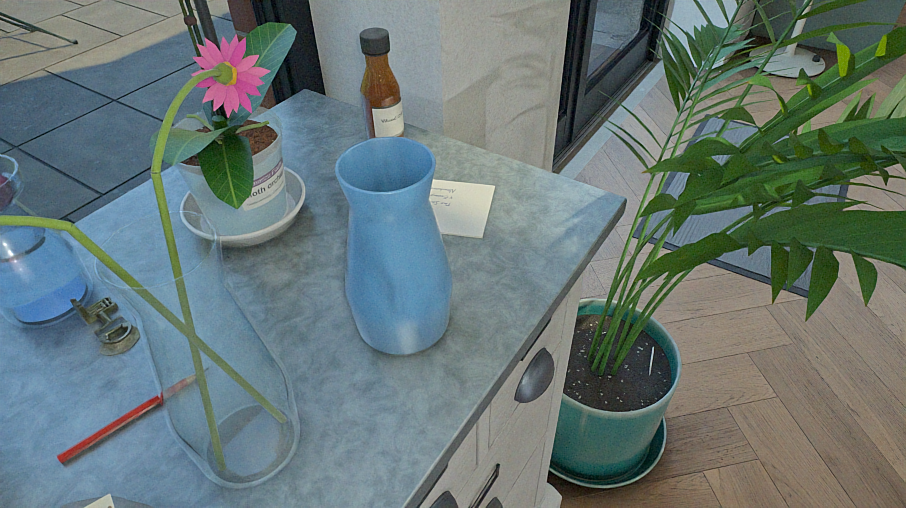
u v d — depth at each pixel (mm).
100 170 2284
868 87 2626
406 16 784
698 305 1715
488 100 950
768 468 1352
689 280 1791
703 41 1177
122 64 2960
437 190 679
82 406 483
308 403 480
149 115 2596
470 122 926
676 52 1156
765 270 1802
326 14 863
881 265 1818
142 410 473
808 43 2937
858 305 1702
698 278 1794
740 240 740
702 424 1437
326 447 451
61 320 551
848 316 1673
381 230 429
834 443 1393
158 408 480
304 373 502
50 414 478
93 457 449
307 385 493
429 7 755
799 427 1426
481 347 518
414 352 510
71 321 550
